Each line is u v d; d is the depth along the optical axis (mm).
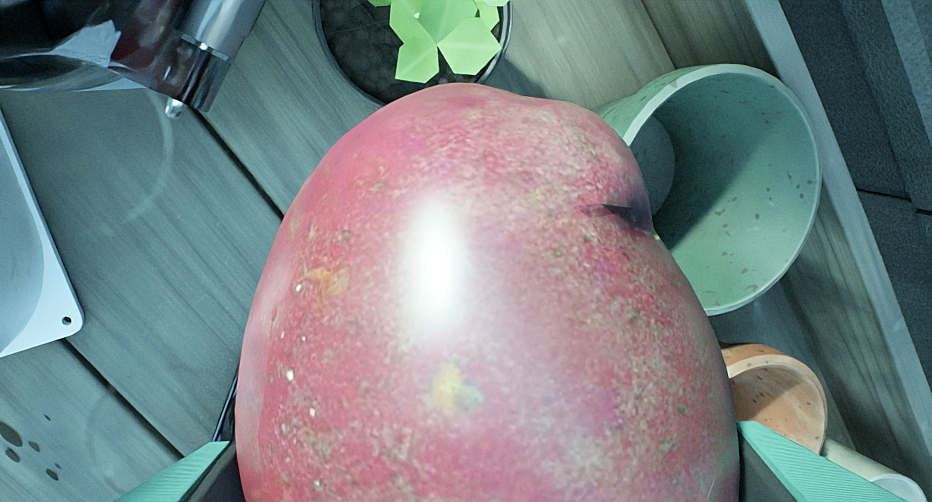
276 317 80
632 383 69
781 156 349
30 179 329
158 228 352
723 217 385
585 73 398
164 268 358
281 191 365
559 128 78
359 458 69
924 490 477
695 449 71
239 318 375
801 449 86
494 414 66
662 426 69
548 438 66
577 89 399
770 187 360
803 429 401
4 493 361
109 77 143
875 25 476
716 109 364
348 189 78
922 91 482
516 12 378
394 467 68
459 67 250
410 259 71
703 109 371
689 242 393
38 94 321
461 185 73
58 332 343
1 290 277
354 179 79
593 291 70
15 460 357
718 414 76
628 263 74
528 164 74
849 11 489
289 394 75
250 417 82
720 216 388
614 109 350
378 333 70
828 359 483
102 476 374
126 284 354
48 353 351
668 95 299
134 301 357
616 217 77
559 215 72
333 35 289
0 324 279
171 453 384
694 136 399
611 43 398
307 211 82
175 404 377
